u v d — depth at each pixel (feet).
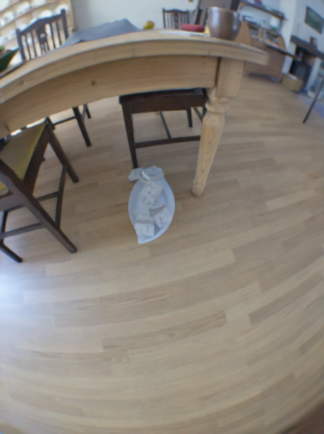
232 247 2.643
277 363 1.606
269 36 5.209
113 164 3.582
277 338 1.837
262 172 3.427
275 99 5.740
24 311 2.091
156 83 1.236
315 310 1.936
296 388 1.215
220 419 1.191
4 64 1.210
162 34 1.083
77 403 1.348
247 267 2.467
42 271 2.471
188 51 0.891
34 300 2.210
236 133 4.115
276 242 2.637
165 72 1.157
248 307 2.158
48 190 3.315
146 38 0.839
